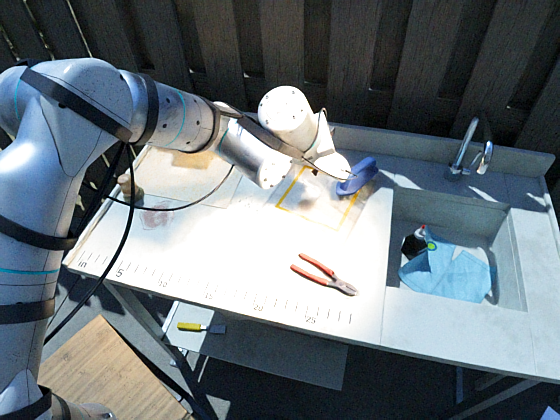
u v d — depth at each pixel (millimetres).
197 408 1390
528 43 912
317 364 1330
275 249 940
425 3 917
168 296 877
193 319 1471
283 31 1085
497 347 741
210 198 1065
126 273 914
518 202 997
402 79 1101
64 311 1831
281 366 1332
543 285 826
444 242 1106
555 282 828
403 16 1010
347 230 966
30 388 357
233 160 709
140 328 1758
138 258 942
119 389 723
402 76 1094
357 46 1060
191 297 862
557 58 927
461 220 1098
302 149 742
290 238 960
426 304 818
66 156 357
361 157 1149
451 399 1471
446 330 775
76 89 346
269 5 1034
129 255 950
